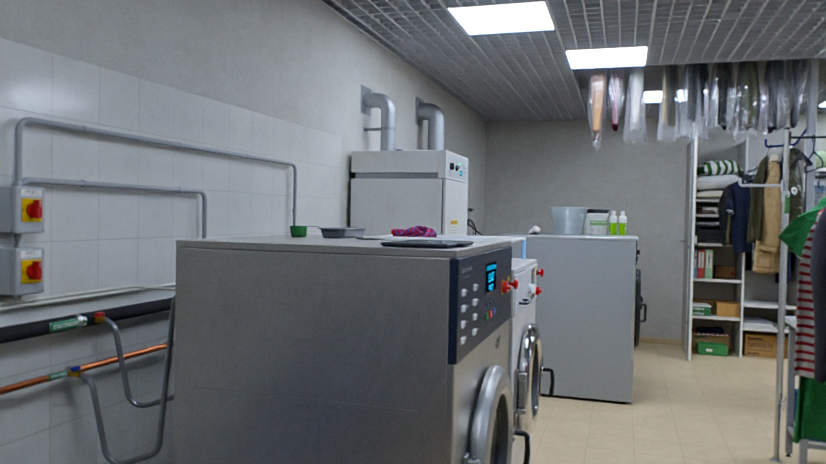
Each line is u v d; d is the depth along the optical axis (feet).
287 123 11.828
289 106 11.882
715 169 24.499
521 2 12.766
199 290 6.461
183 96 9.032
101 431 6.961
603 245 17.936
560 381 18.335
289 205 11.980
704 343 25.257
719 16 13.544
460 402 5.986
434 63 18.070
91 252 7.541
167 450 8.909
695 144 23.445
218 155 9.846
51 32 6.938
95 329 7.629
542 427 15.802
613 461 13.677
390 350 5.890
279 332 6.212
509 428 7.687
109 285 7.819
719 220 24.177
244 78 10.460
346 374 6.019
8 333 6.273
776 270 17.598
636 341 18.439
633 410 17.362
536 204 28.181
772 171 17.290
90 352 7.566
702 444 14.828
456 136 23.679
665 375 21.352
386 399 5.909
